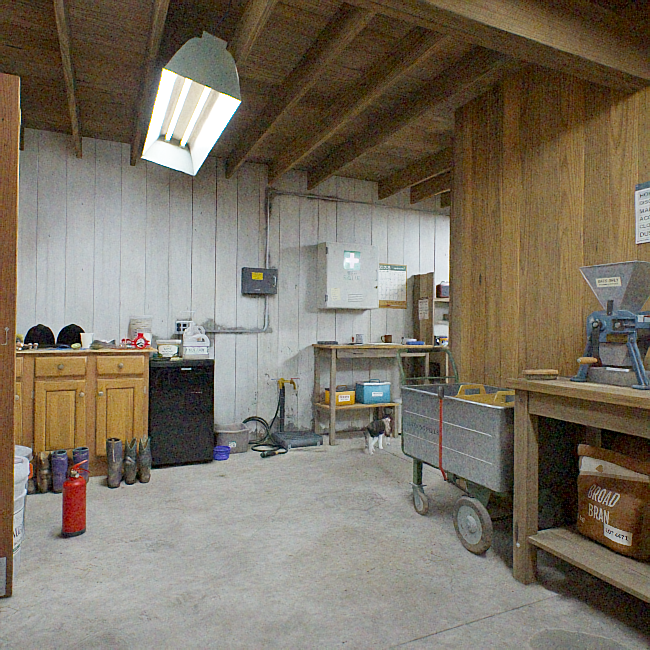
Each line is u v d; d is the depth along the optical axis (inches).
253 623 69.63
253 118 140.45
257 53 106.75
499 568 86.37
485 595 77.61
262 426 180.09
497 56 97.39
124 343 152.34
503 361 115.89
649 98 85.69
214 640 65.78
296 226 185.78
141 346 144.78
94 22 96.42
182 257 168.18
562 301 101.32
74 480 98.21
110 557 88.75
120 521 104.92
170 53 107.13
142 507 113.06
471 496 92.68
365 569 85.46
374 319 200.05
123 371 137.35
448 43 102.19
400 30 97.90
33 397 128.63
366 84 113.57
